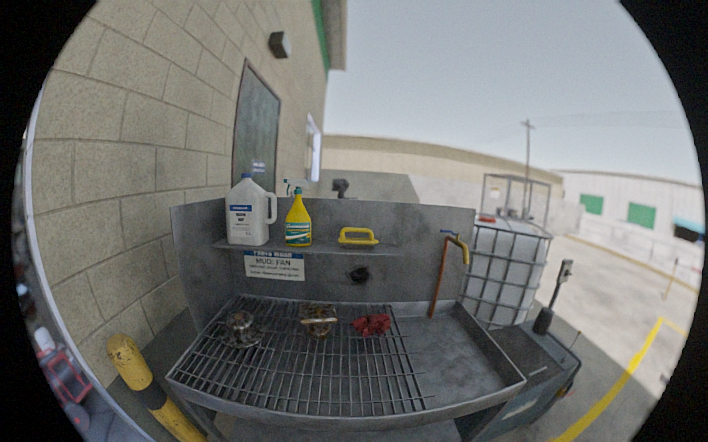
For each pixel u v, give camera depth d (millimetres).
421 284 994
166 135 620
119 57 228
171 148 675
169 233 726
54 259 148
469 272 1640
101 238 348
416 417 418
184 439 359
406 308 1021
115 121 332
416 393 564
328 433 687
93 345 232
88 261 286
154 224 624
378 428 423
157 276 633
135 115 417
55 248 155
